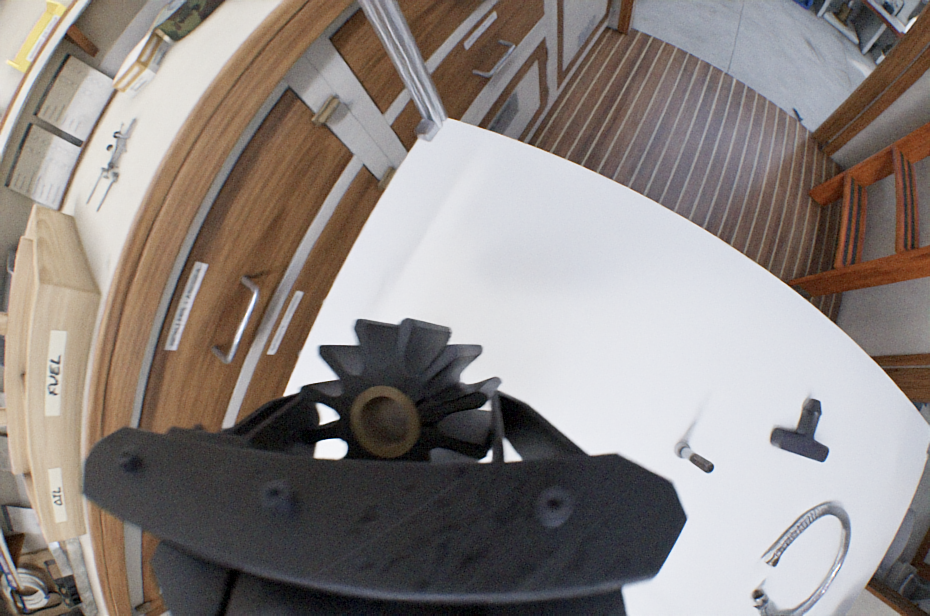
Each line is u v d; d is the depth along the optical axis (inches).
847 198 25.40
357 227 21.41
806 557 9.56
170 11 8.52
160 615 14.55
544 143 42.82
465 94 23.08
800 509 10.11
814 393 10.62
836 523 9.38
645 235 12.66
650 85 40.90
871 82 17.18
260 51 8.15
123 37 10.36
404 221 14.42
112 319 7.90
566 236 13.20
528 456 4.33
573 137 42.21
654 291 12.43
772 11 36.92
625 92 41.48
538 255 13.32
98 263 9.25
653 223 12.63
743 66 38.16
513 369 13.11
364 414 4.24
